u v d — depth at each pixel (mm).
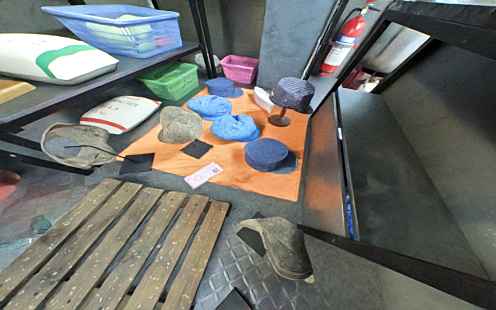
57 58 351
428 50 474
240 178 522
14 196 417
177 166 531
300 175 556
